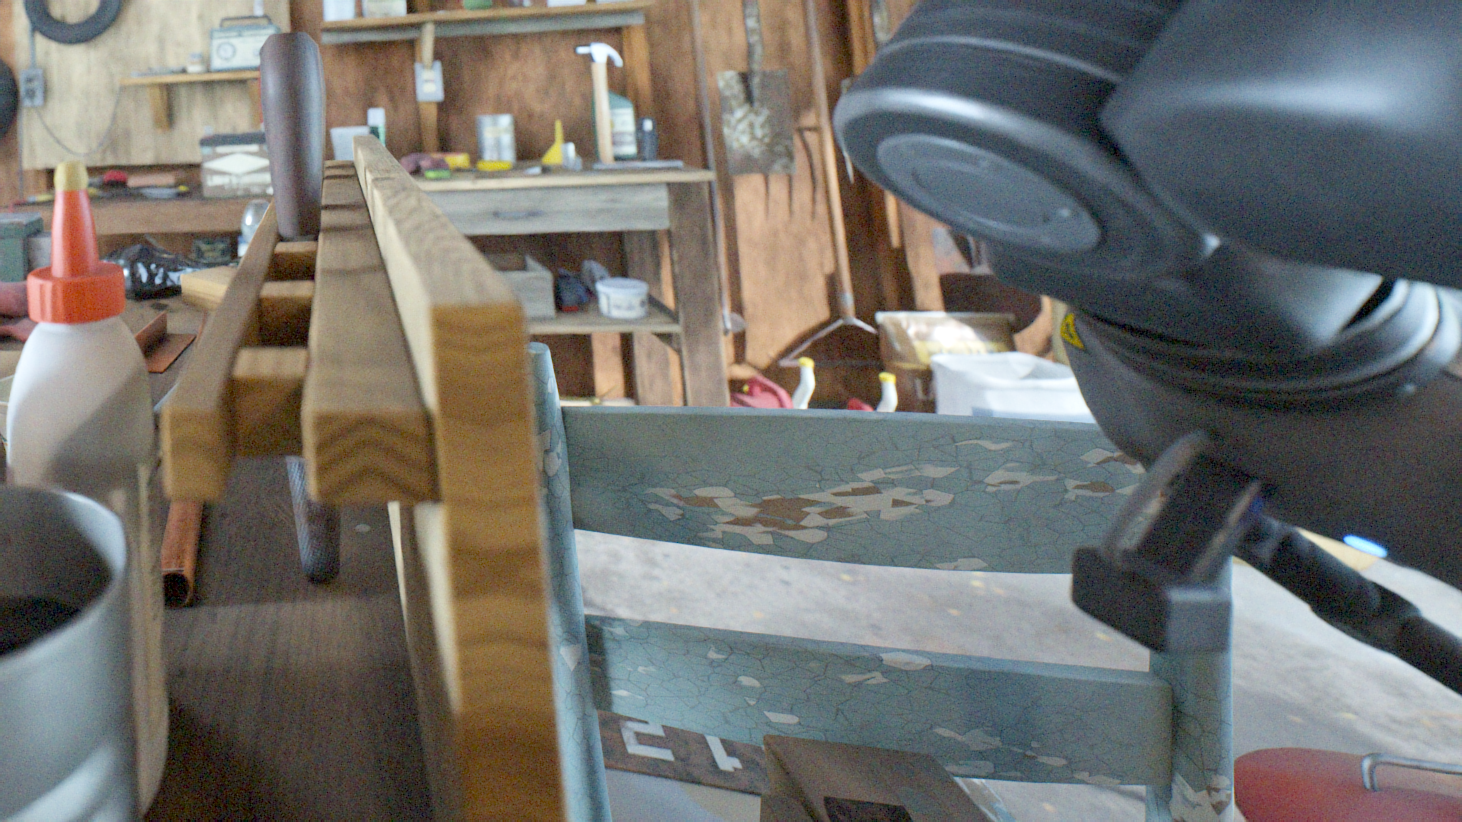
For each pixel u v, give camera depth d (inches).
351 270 11.24
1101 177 7.36
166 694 10.66
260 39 97.13
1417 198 5.76
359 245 12.96
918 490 20.42
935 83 8.16
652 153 87.68
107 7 102.89
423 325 6.51
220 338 8.46
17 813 6.13
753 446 21.04
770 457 20.97
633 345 91.90
